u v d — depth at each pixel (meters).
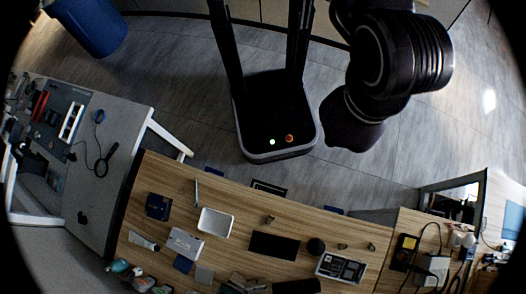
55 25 2.293
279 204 0.719
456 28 1.968
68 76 1.946
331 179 1.584
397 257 0.724
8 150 0.464
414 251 0.733
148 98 1.794
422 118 1.675
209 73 1.824
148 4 1.896
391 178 1.566
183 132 1.704
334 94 0.275
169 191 0.738
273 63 1.827
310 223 0.701
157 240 0.697
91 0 1.315
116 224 1.334
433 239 0.756
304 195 1.564
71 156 0.864
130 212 0.722
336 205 1.538
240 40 1.900
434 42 0.124
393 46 0.124
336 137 0.276
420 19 0.128
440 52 0.126
